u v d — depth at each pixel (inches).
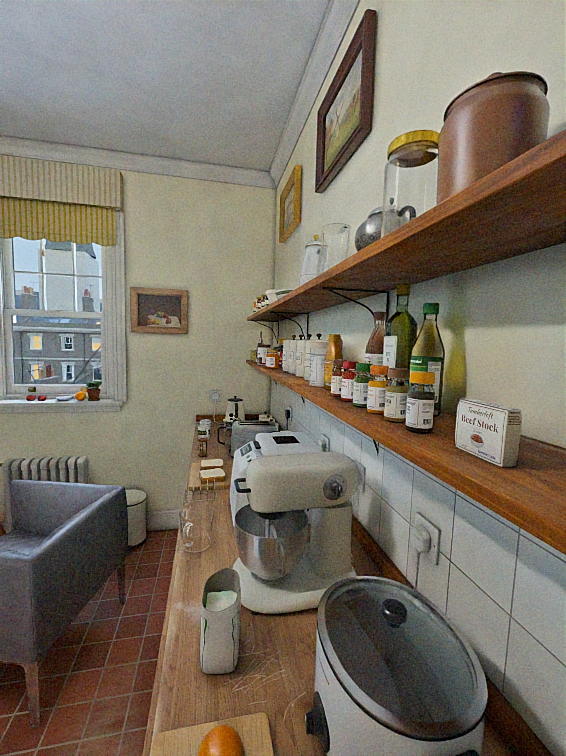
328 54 58.52
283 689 25.58
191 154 95.55
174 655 28.09
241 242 107.10
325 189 61.88
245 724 22.53
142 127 83.88
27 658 51.55
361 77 43.31
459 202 15.73
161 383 106.34
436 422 25.62
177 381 107.30
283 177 97.56
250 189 106.05
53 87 71.11
